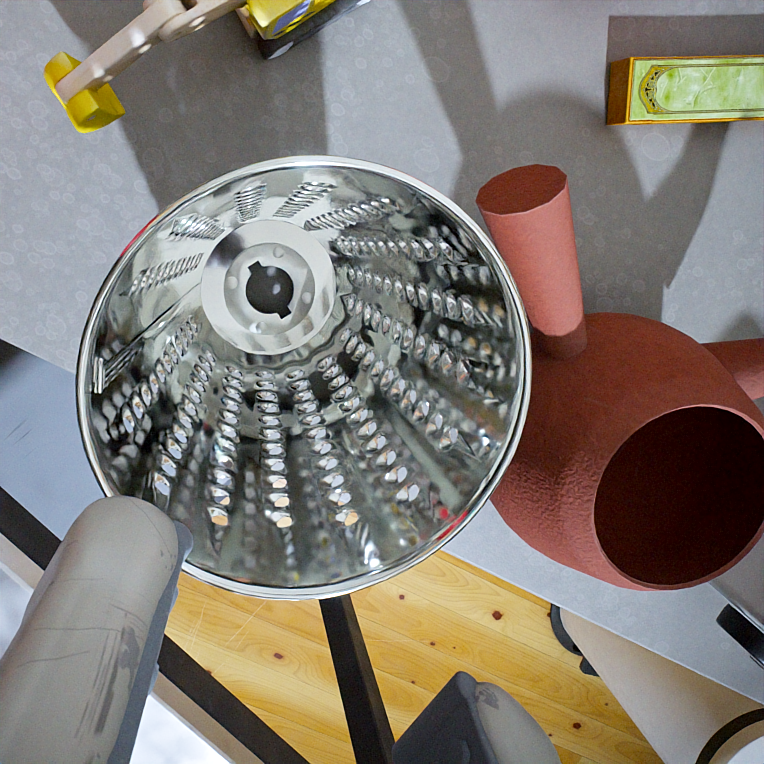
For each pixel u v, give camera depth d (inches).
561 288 6.85
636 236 9.21
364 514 5.69
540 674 53.62
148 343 5.99
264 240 8.47
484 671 52.92
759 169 9.21
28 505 32.26
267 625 49.78
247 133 8.32
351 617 22.23
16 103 7.94
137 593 1.99
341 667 20.15
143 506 2.39
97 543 2.10
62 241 8.33
